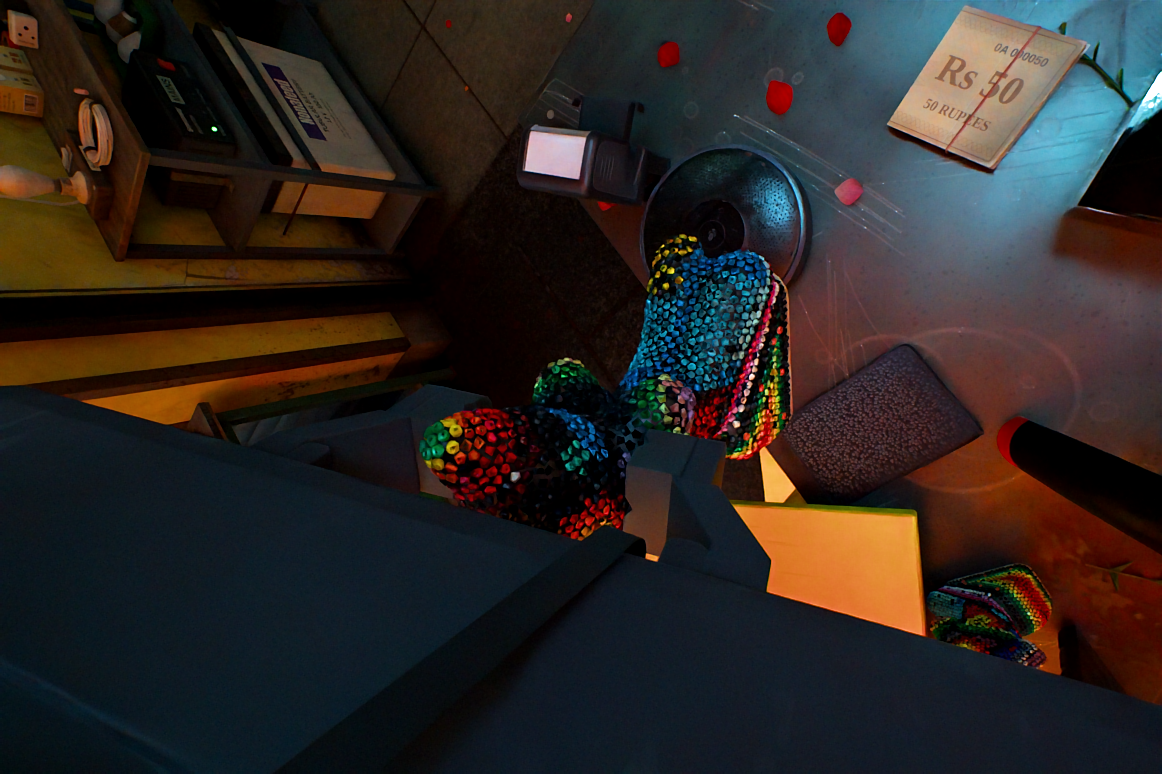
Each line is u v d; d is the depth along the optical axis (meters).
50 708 0.053
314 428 0.109
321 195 1.661
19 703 0.053
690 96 0.445
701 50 0.434
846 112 0.388
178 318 1.277
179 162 1.201
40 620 0.058
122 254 1.299
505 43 1.551
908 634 0.058
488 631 0.050
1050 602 0.365
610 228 0.506
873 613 0.403
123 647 0.055
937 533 0.403
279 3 2.067
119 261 1.310
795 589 0.432
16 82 1.323
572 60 0.497
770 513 0.433
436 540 0.068
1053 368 0.351
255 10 2.154
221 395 1.388
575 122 0.506
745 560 0.077
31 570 0.064
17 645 0.056
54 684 0.052
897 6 0.363
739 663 0.053
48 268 1.209
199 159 1.229
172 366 1.245
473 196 1.709
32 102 1.350
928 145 0.366
